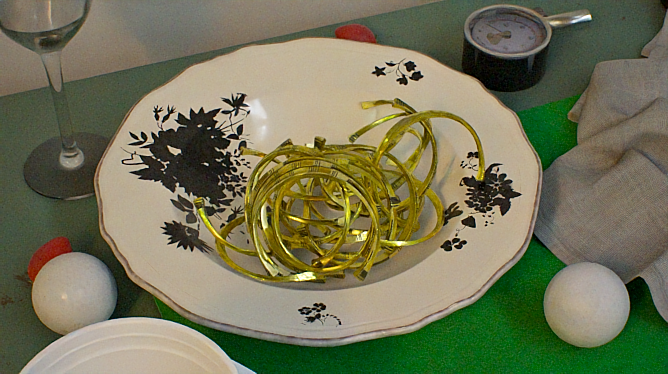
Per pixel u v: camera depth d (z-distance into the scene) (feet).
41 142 2.460
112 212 2.104
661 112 2.308
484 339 2.077
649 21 2.755
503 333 2.086
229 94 2.363
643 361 2.043
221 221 2.215
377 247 2.023
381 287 2.006
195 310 1.940
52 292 2.007
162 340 1.582
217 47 2.795
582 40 2.704
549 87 2.585
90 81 2.602
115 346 1.588
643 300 2.140
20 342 2.088
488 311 2.122
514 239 2.056
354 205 2.161
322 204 2.267
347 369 2.031
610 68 2.500
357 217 2.174
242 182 2.299
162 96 2.332
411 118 2.094
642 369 2.030
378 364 2.039
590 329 1.978
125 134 2.251
